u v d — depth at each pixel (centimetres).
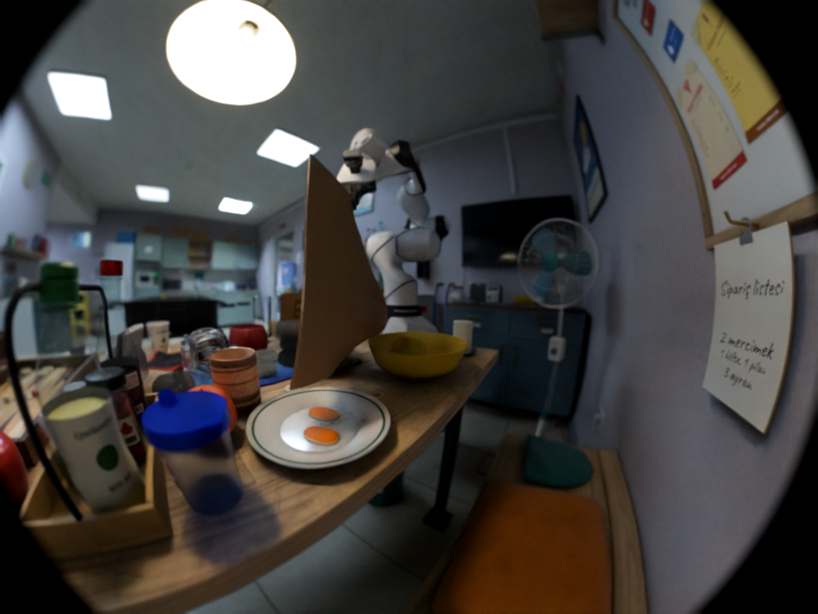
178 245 343.7
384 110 167.7
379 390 39.1
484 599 13.5
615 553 13.2
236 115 141.8
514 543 22.6
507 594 13.4
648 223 37.7
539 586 13.0
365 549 50.2
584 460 40.5
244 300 466.2
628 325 54.2
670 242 28.2
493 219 172.4
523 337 132.2
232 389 24.4
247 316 473.5
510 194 168.2
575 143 99.7
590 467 37.2
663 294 32.6
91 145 72.9
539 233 150.3
